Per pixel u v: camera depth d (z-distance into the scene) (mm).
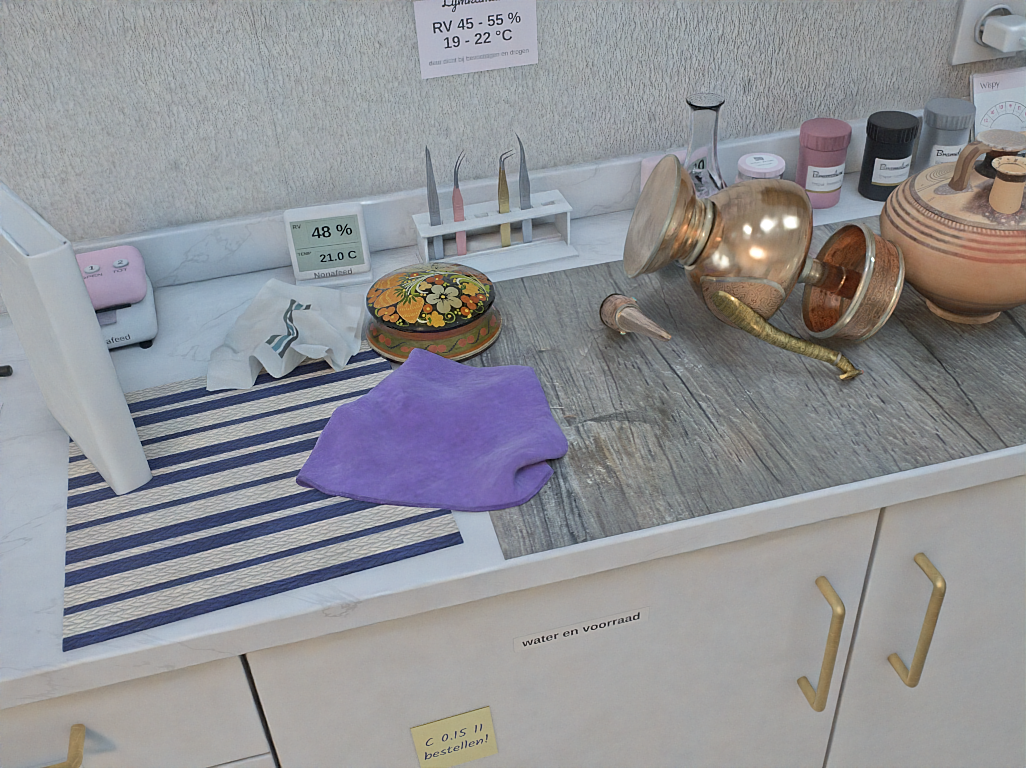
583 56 1042
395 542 737
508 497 762
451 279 926
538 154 1092
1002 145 840
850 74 1132
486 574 717
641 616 805
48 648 678
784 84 1118
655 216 837
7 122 939
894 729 1007
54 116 946
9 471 828
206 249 1042
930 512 822
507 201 1040
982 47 1144
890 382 863
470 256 1063
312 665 742
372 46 983
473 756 854
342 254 1023
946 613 912
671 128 1114
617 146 1110
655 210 843
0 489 811
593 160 1112
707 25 1056
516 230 1118
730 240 825
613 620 799
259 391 894
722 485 771
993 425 812
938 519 830
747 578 812
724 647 857
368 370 912
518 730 851
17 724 701
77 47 918
